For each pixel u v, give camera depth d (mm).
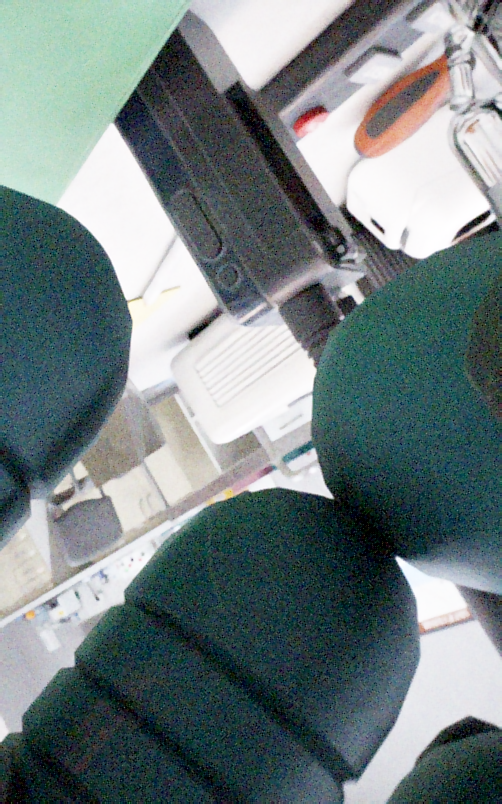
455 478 64
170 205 255
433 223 548
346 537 75
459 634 4708
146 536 5430
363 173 559
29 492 69
